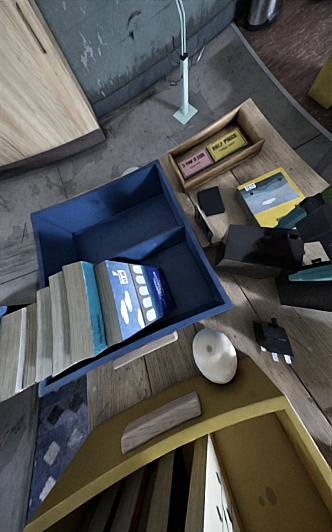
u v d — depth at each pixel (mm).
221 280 369
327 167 1181
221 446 290
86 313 178
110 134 1753
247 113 495
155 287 304
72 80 1362
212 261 387
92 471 246
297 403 294
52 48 1246
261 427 287
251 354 320
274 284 347
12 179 1805
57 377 294
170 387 327
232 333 334
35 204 1660
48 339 200
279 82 1463
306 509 265
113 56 1593
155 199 469
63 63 1315
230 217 413
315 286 248
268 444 282
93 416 347
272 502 270
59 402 1078
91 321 175
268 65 1533
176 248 407
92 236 474
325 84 1273
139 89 1792
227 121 476
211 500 225
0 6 1123
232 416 218
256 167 440
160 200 464
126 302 206
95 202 413
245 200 387
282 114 1377
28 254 1492
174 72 1778
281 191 376
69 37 1467
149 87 1806
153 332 268
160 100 1729
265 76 1513
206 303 351
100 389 357
